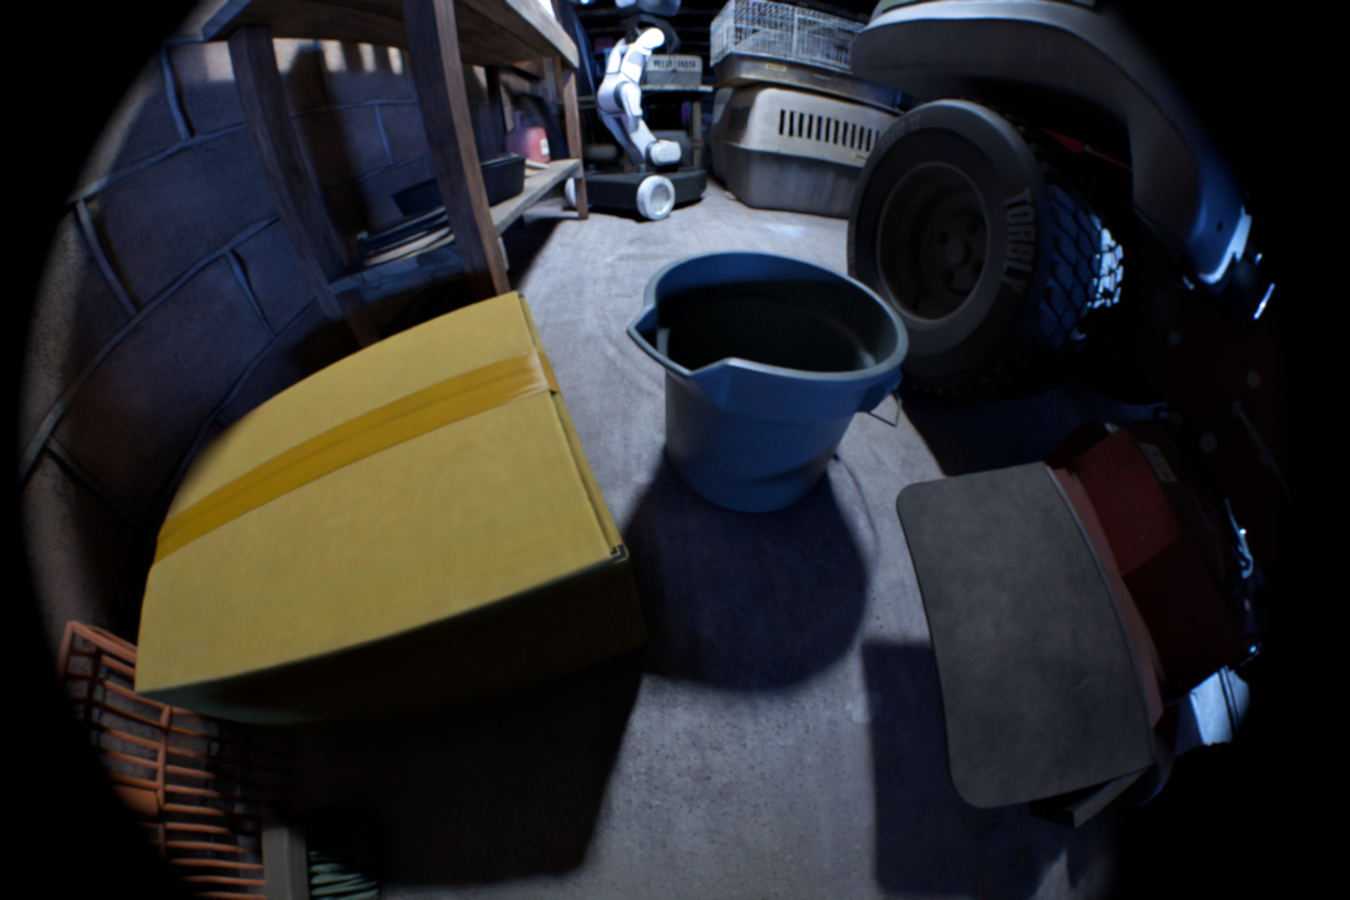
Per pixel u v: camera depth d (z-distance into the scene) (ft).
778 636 1.220
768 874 0.634
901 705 0.978
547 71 6.067
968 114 0.833
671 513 1.587
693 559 1.444
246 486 0.564
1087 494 0.809
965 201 1.387
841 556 1.415
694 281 1.486
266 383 1.293
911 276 1.969
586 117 12.918
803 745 0.944
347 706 0.615
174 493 0.679
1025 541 0.778
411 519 0.537
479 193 1.327
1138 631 0.425
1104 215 0.604
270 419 0.740
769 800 0.825
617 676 1.146
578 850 0.717
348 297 1.575
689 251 3.657
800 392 0.941
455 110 0.946
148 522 0.507
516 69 4.219
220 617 0.355
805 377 0.871
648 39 2.952
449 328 0.947
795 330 1.652
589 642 0.856
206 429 0.875
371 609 0.432
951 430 1.878
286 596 0.419
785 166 4.481
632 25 2.826
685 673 1.150
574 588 0.528
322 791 0.655
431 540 0.514
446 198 1.224
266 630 0.370
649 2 2.464
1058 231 0.709
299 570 0.454
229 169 0.652
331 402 0.756
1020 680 0.560
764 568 1.405
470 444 0.646
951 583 0.815
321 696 0.501
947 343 1.493
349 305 1.595
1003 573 0.759
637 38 2.976
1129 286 0.799
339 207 1.634
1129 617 0.470
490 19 1.384
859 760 0.873
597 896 0.596
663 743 0.986
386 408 0.721
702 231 4.194
